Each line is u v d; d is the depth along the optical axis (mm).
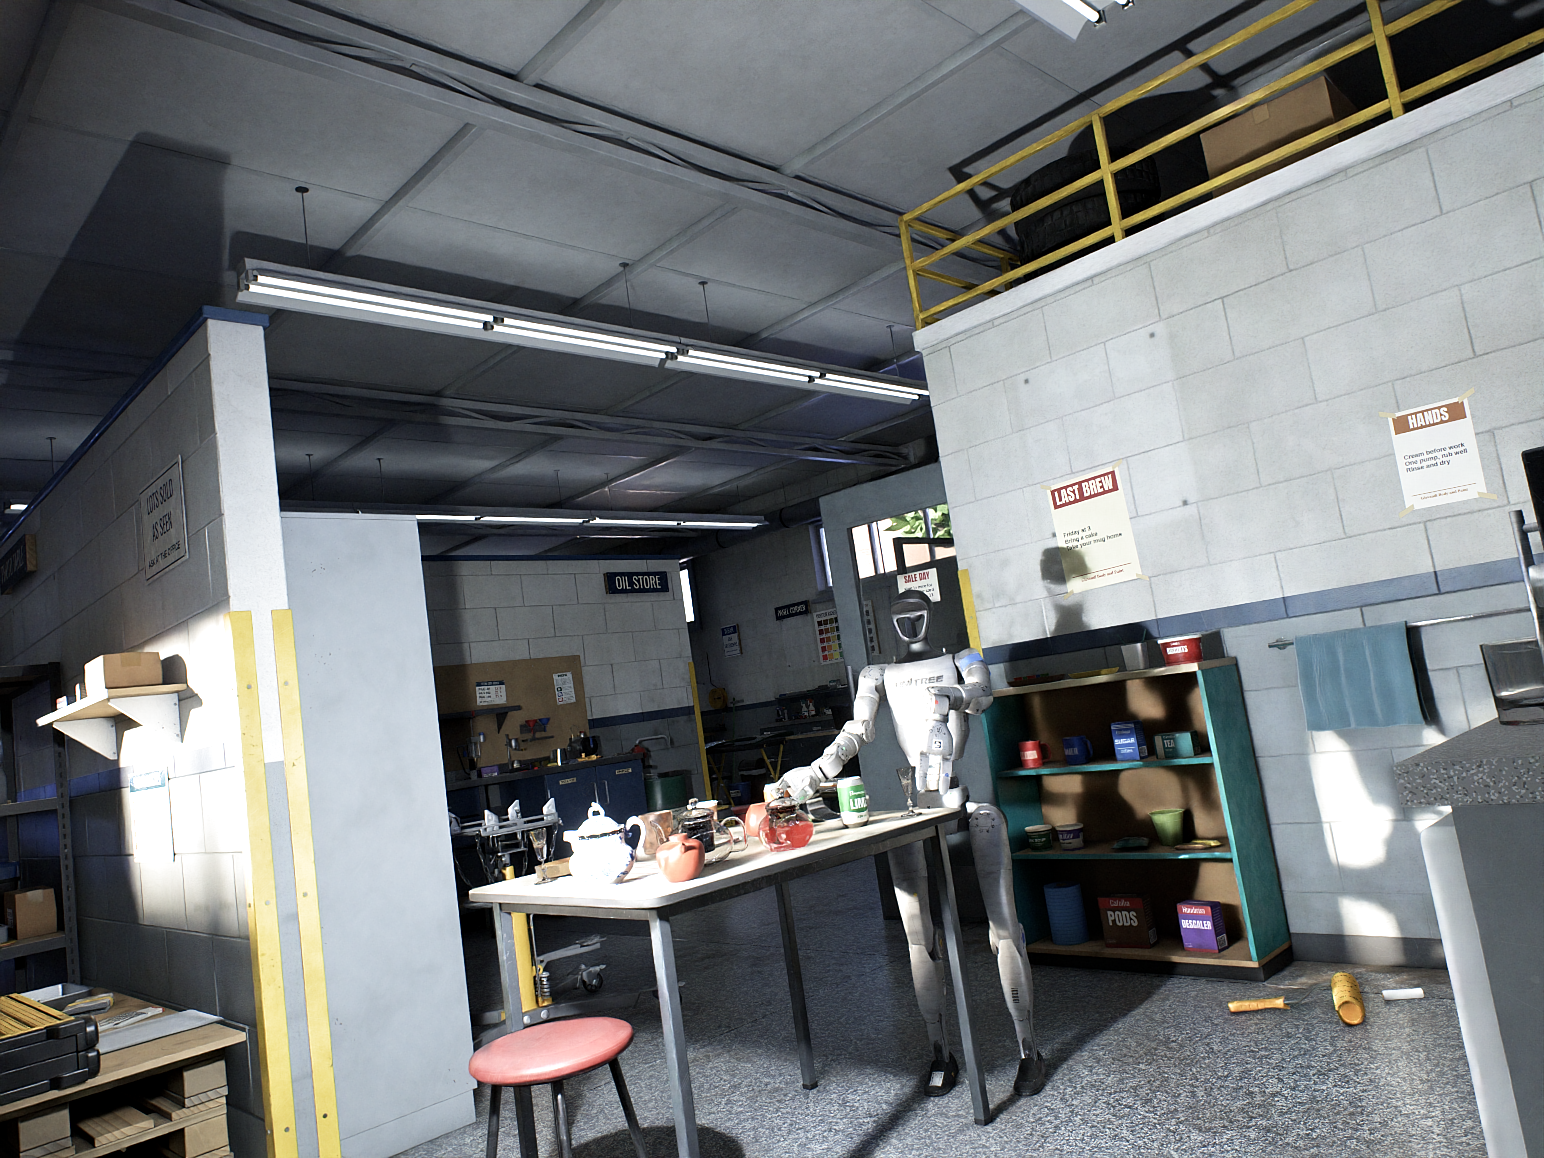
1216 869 3671
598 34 4147
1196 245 3701
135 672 3067
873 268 6807
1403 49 5113
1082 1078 2769
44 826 4415
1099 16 3649
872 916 5189
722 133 4978
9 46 3751
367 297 4986
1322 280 3415
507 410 8234
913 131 5209
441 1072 3067
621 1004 3941
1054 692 4102
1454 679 3175
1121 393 3905
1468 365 3137
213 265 5523
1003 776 3969
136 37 3798
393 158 4789
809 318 7523
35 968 4586
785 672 13141
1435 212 3190
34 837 4554
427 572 6857
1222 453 3650
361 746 3085
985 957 4115
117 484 3550
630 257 6139
